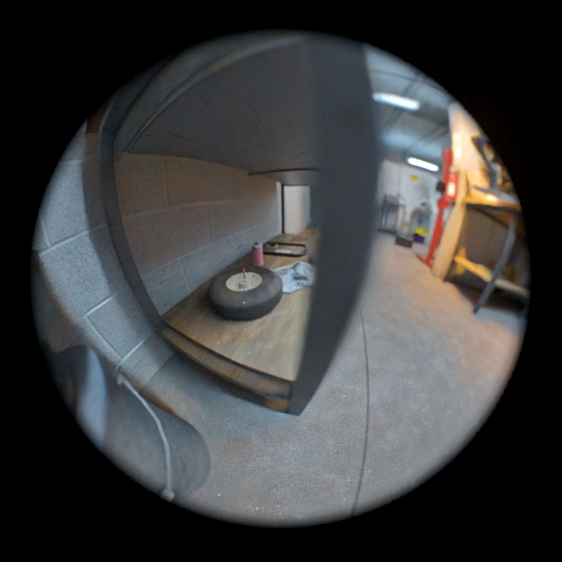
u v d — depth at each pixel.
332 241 0.066
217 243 0.699
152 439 0.080
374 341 0.530
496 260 0.503
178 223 0.453
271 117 0.174
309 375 0.136
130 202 0.254
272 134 0.248
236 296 0.369
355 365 0.446
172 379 0.373
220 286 0.419
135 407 0.101
